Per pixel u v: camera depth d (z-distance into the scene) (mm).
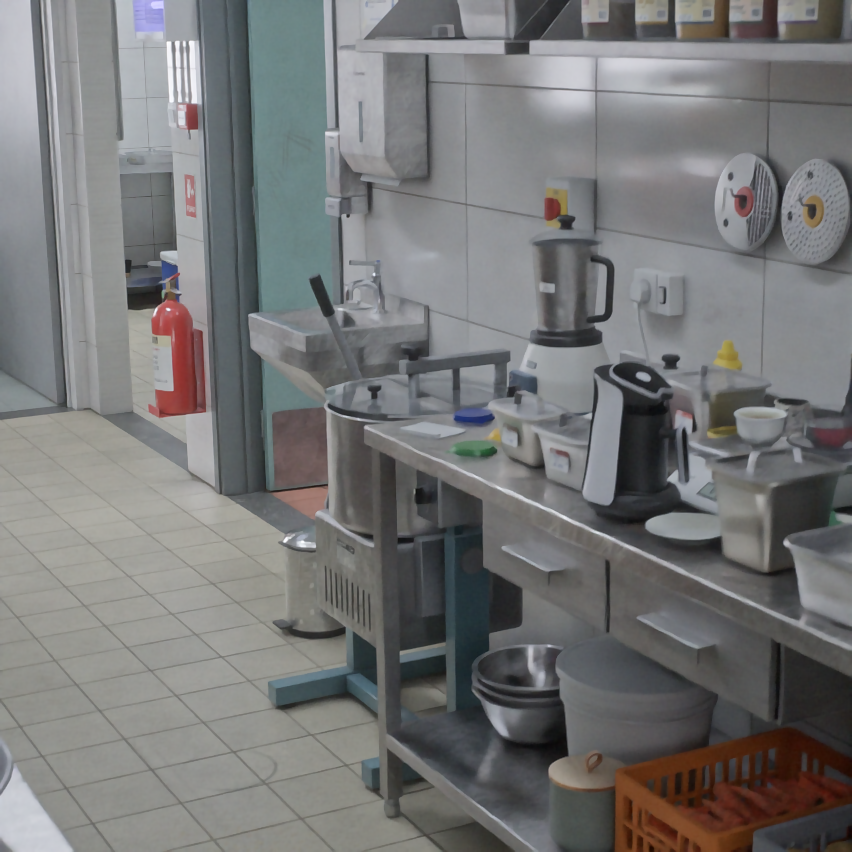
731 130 3411
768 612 2426
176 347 6218
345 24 4906
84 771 3992
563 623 4227
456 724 3716
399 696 3675
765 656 2464
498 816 3287
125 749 4108
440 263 4570
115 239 7453
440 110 4467
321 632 4813
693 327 3602
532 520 2986
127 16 10515
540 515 2960
